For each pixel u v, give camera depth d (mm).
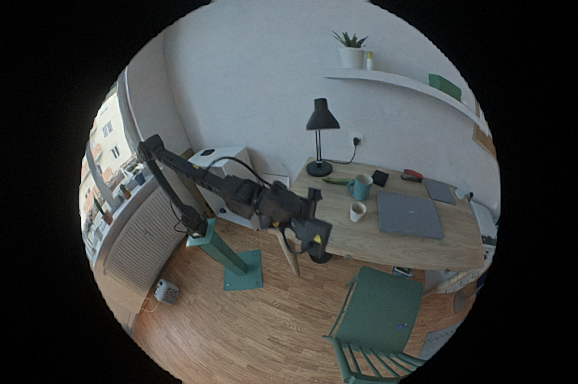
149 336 502
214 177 322
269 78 660
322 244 256
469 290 405
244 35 462
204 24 353
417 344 404
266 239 1392
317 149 752
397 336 349
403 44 248
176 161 308
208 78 737
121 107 468
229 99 837
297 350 663
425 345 340
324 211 599
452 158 489
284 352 658
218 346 668
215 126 1060
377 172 711
